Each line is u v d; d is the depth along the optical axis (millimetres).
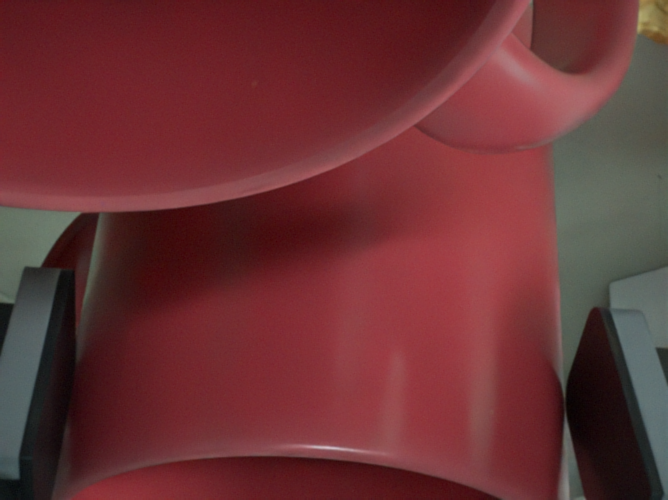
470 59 92
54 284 170
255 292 169
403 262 173
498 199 189
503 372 174
